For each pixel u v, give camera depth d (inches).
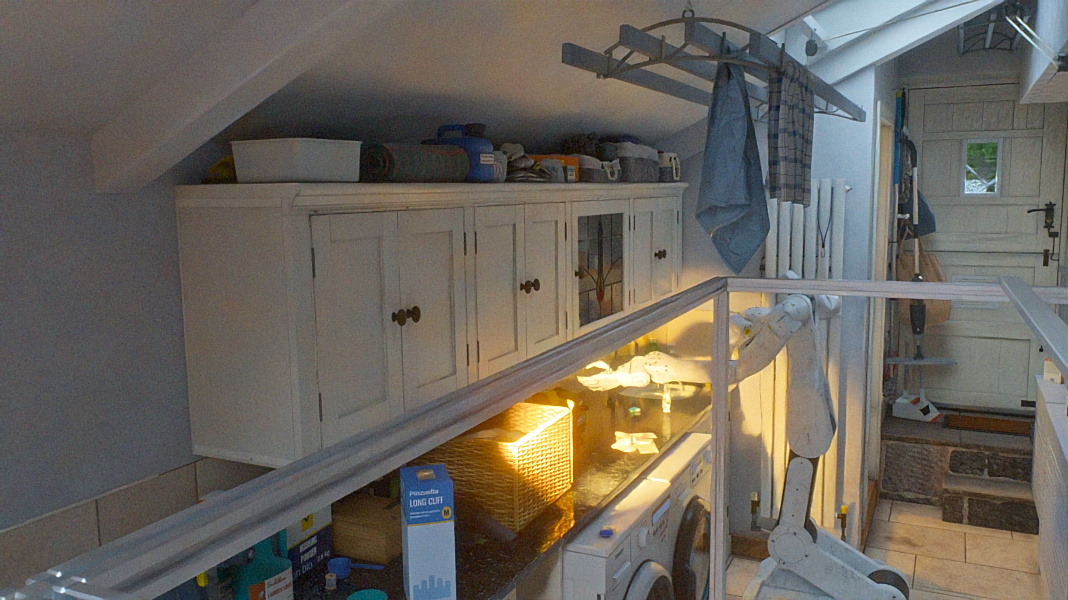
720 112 78.84
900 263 194.71
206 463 77.67
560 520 95.42
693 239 165.07
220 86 59.78
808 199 85.51
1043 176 198.23
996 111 201.54
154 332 72.47
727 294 71.86
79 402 66.48
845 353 155.22
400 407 82.97
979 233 205.57
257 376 71.80
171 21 55.38
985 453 186.68
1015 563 162.90
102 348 68.07
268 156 69.20
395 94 83.82
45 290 63.56
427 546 74.63
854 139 150.15
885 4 141.50
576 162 118.75
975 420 202.57
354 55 71.49
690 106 144.64
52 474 64.72
